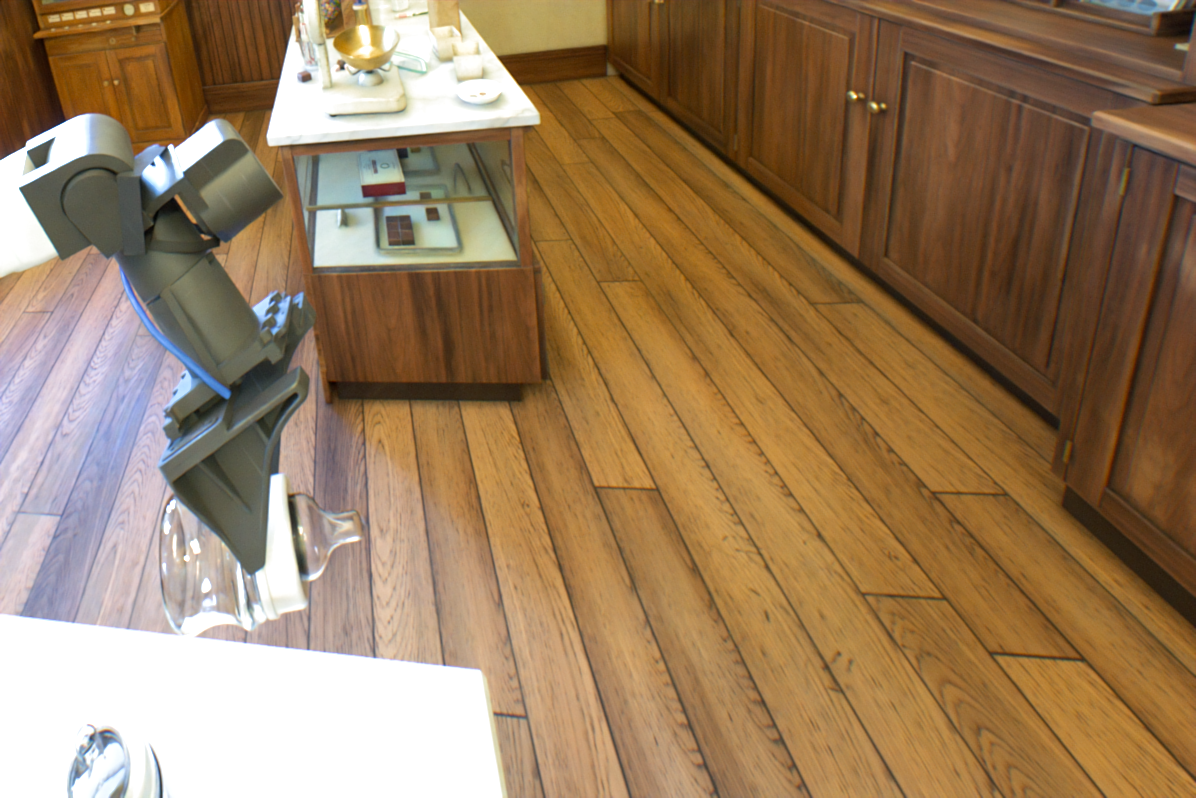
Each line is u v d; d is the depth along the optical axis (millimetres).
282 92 1711
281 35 3606
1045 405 1233
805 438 1353
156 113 3339
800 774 901
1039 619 1006
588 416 1500
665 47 2620
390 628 1169
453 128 1361
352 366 1619
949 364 1448
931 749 898
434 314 1526
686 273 1877
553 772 952
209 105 3811
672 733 967
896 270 1564
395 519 1357
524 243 1426
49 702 484
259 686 470
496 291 1475
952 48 1335
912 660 991
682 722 976
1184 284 901
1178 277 907
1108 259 995
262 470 333
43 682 498
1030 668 955
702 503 1271
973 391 1378
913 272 1522
